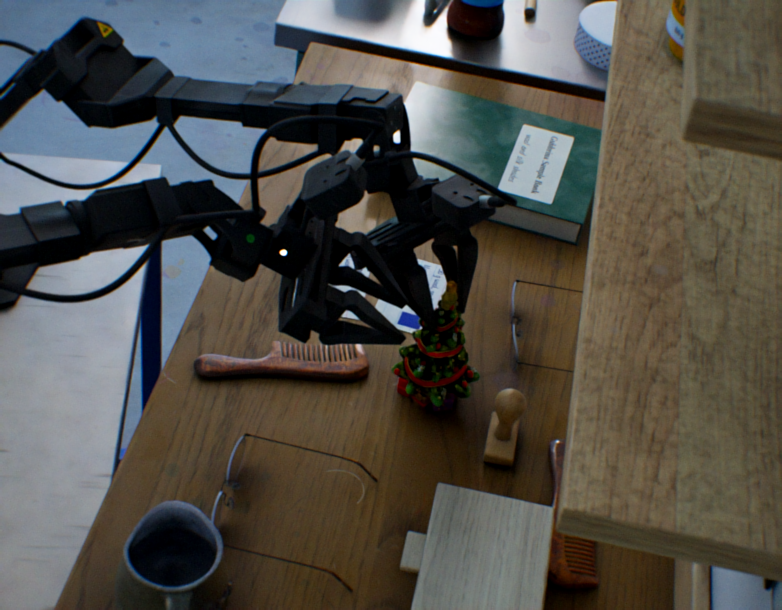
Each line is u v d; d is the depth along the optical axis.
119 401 1.489
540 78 1.898
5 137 3.107
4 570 1.307
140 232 1.042
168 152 3.145
